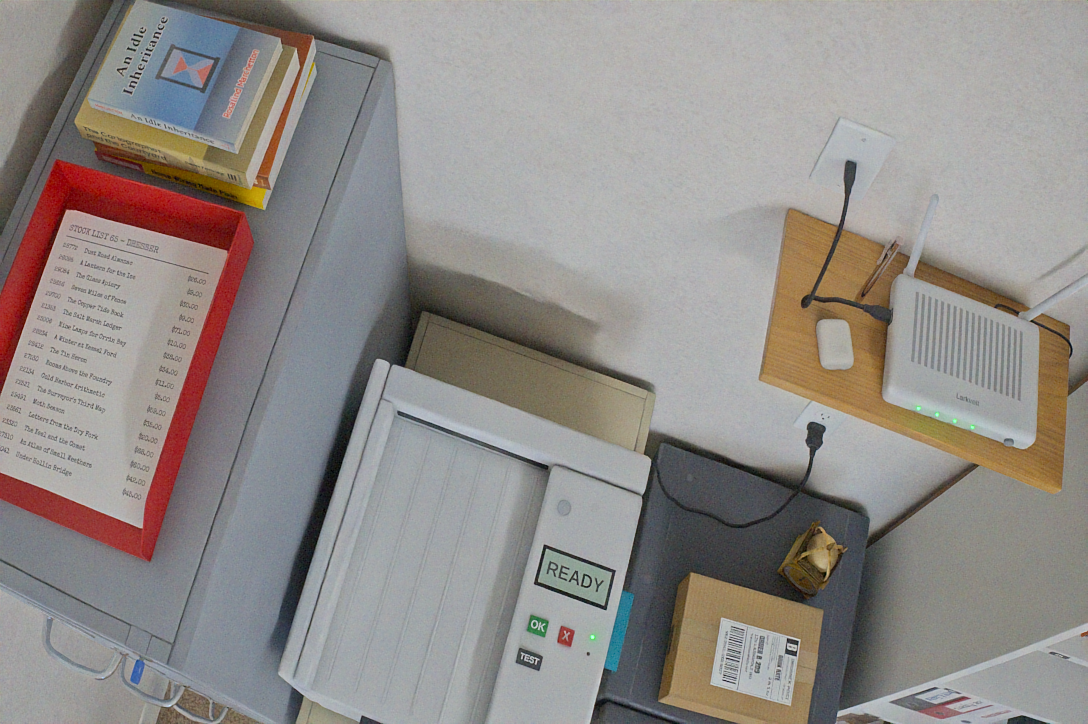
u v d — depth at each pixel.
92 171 1.070
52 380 1.042
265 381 1.052
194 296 1.072
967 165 0.982
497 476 1.406
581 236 1.405
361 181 1.186
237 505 1.015
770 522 1.803
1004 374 1.062
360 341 1.410
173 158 1.073
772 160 1.112
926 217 1.014
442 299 1.735
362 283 1.330
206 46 1.082
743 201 1.198
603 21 1.027
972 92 0.894
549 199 1.355
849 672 1.837
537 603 1.302
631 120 1.150
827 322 1.099
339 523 1.339
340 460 1.479
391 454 1.416
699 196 1.224
